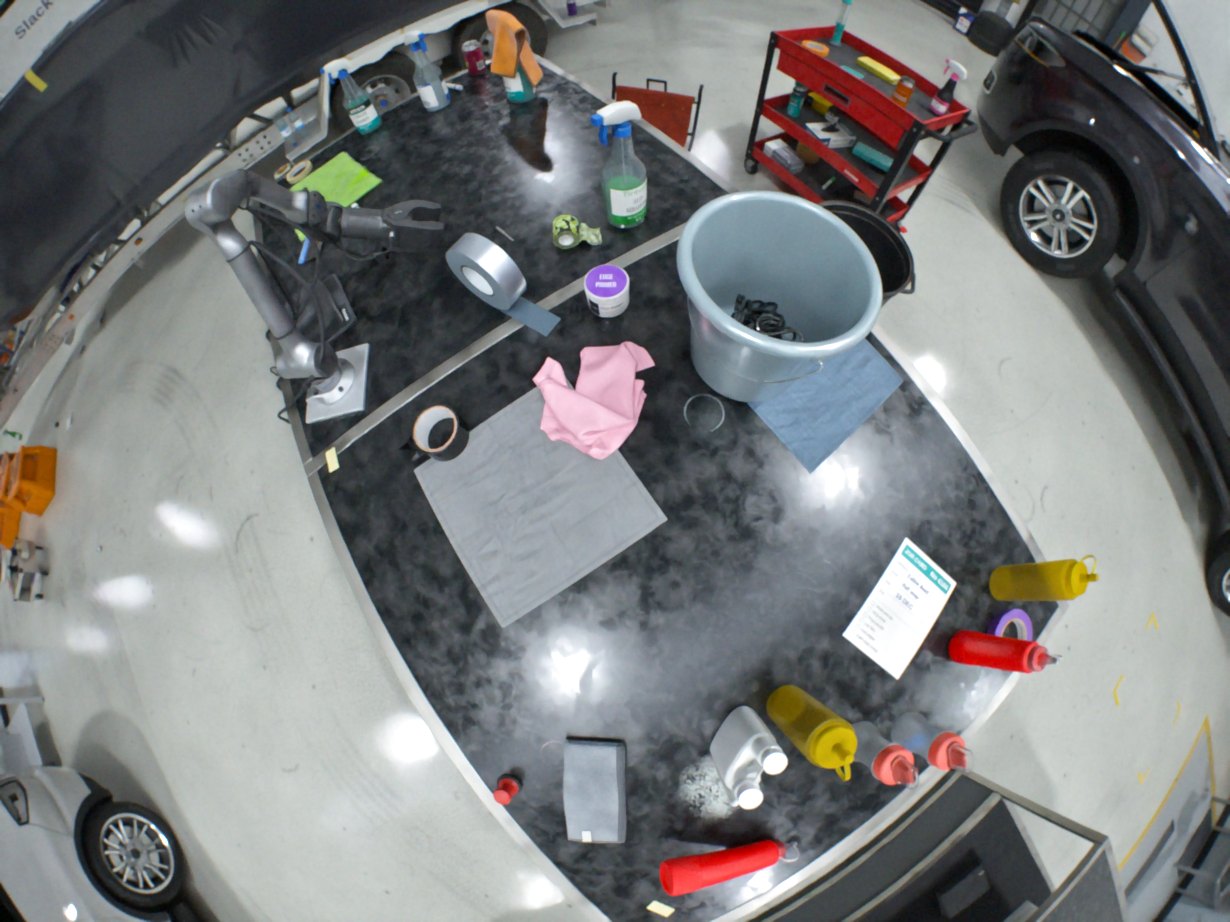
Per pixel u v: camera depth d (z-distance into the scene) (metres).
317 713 1.294
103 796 0.709
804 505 0.699
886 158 1.463
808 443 0.729
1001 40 2.689
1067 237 1.526
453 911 1.024
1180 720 0.915
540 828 0.545
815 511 0.695
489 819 1.182
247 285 0.512
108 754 1.058
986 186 2.052
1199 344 0.956
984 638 0.531
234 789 1.134
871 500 0.695
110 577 1.437
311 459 0.753
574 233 0.828
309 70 1.498
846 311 0.586
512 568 0.683
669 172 0.938
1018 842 0.748
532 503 0.714
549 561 0.685
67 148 0.675
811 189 1.794
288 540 1.513
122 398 1.810
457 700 0.618
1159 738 0.925
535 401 0.768
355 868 1.065
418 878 1.074
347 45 1.504
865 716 0.584
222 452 1.647
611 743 0.590
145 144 1.071
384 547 0.698
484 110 1.069
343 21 1.351
